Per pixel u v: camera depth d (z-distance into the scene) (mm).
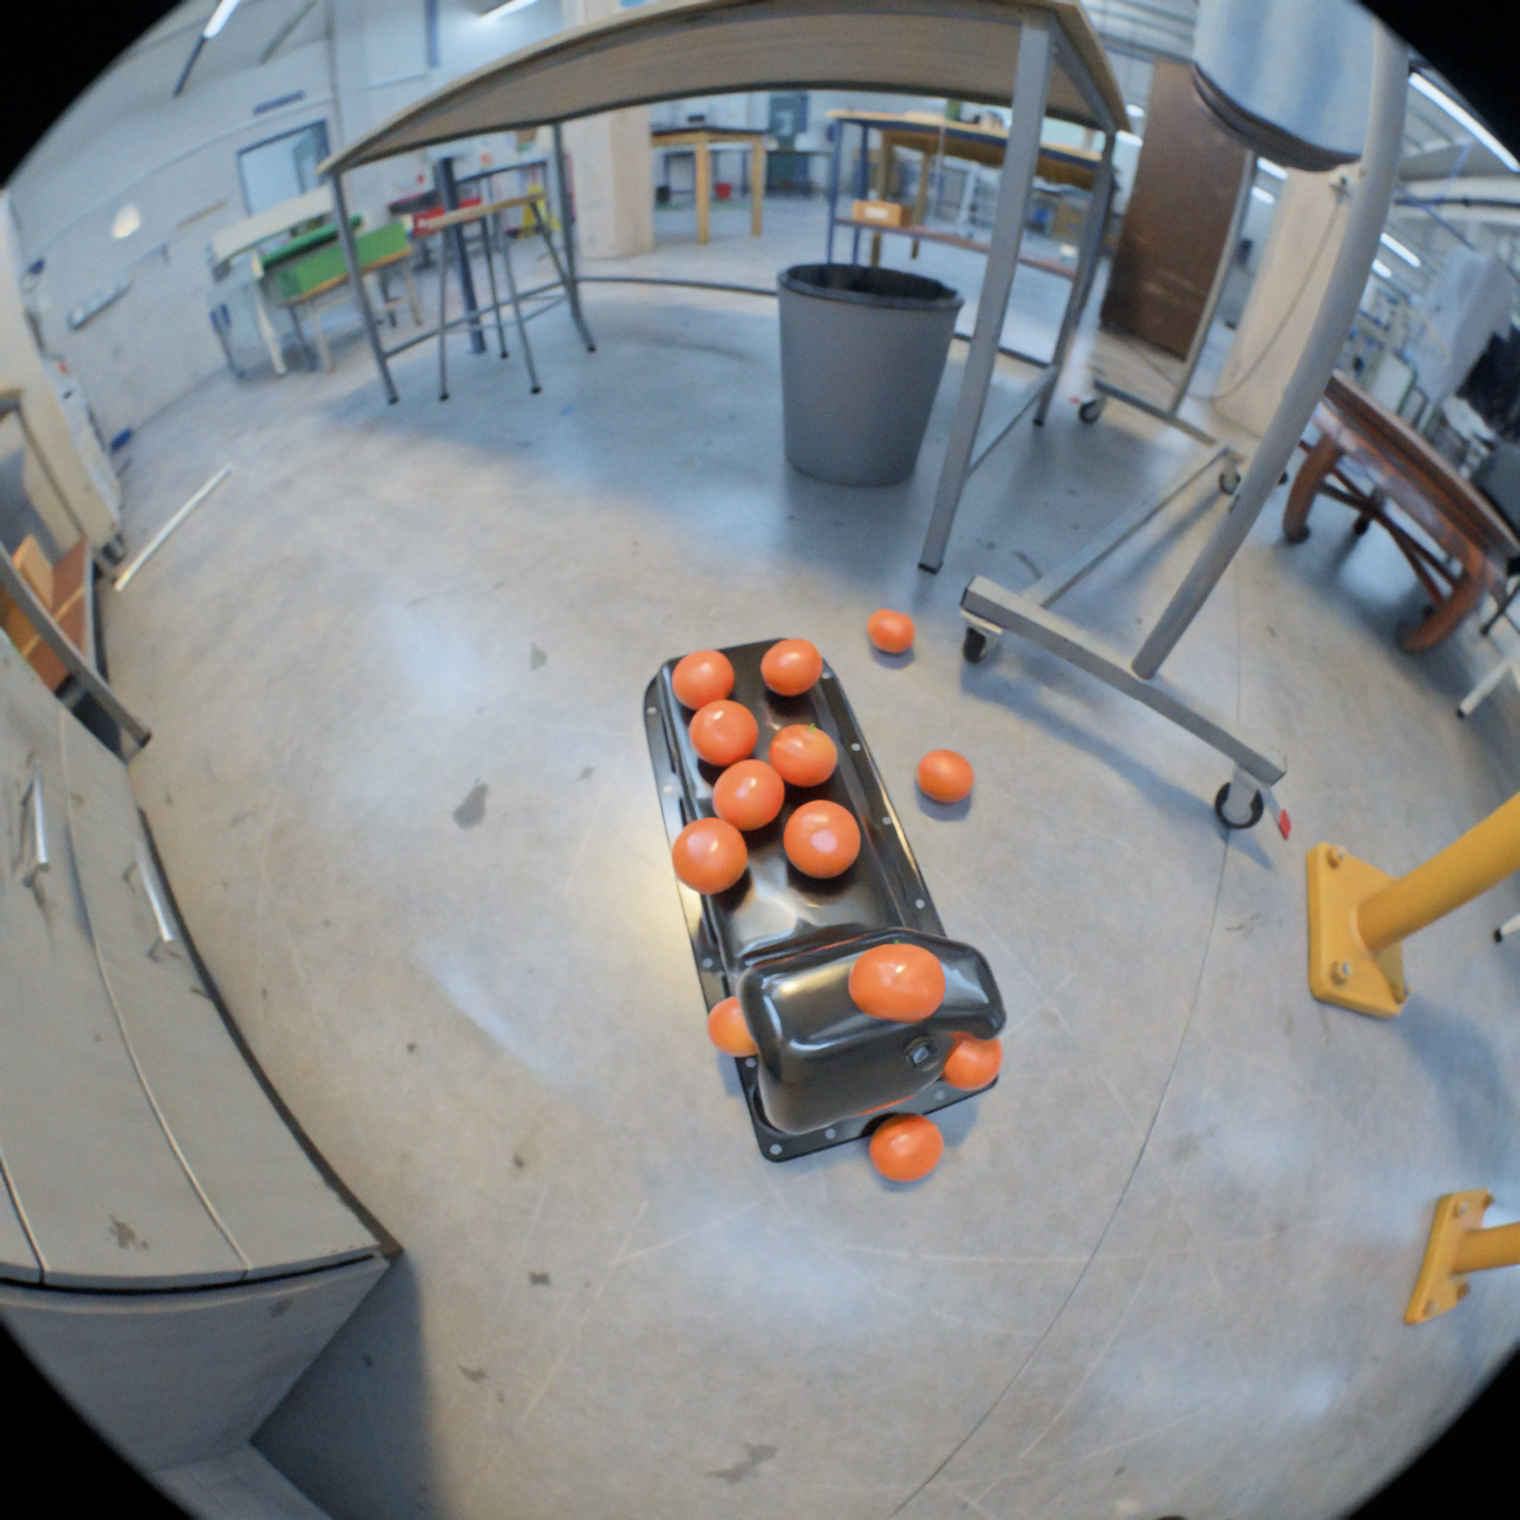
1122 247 1797
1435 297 957
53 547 738
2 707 227
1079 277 890
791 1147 446
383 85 1885
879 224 1926
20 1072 85
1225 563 428
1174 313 1902
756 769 505
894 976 343
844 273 849
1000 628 656
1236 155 1003
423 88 2220
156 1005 286
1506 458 770
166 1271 93
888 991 341
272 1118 326
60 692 458
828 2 249
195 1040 308
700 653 588
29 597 335
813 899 482
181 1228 132
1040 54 225
